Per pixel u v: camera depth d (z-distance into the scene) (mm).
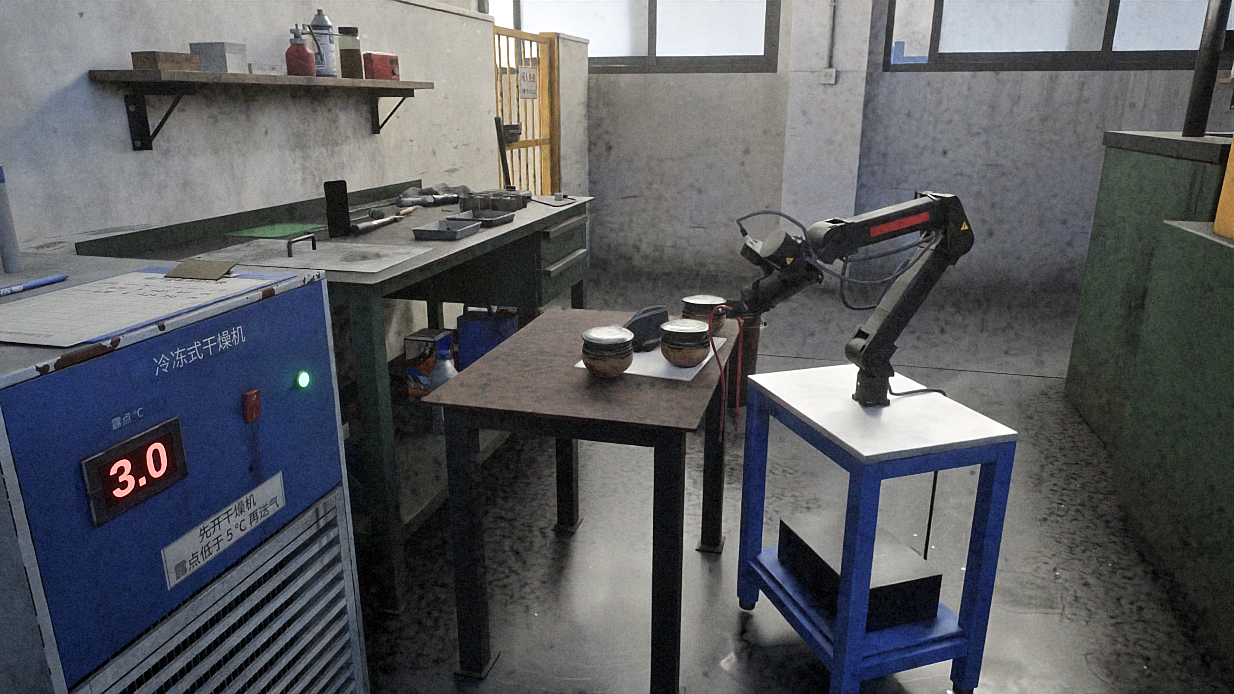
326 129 2713
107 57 1885
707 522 2158
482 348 2783
